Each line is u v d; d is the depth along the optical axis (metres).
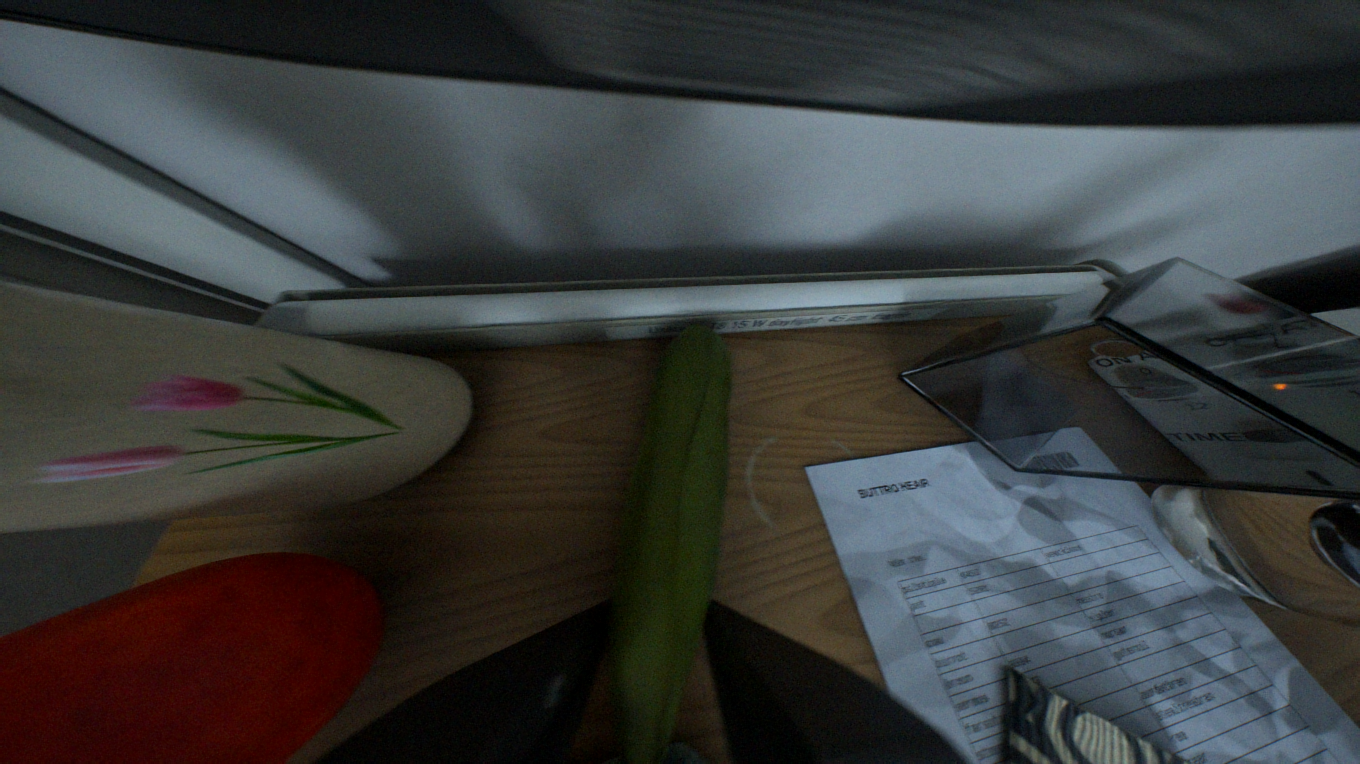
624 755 0.062
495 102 0.089
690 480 0.083
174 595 0.054
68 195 0.092
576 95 0.090
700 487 0.083
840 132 0.111
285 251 0.128
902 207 0.157
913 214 0.164
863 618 0.095
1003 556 0.108
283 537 0.092
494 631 0.085
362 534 0.094
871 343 0.159
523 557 0.095
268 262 0.130
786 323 0.147
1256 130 0.135
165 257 0.120
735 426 0.126
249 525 0.092
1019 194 0.158
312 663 0.055
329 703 0.057
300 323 0.104
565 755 0.056
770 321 0.142
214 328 0.057
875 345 0.159
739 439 0.123
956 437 0.134
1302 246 0.279
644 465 0.088
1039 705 0.083
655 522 0.078
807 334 0.158
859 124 0.109
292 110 0.085
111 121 0.082
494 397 0.122
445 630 0.084
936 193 0.150
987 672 0.091
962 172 0.138
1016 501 0.120
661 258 0.176
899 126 0.112
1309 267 0.345
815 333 0.159
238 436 0.054
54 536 0.107
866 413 0.136
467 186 0.115
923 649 0.092
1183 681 0.094
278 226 0.122
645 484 0.083
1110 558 0.112
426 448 0.091
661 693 0.065
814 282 0.142
